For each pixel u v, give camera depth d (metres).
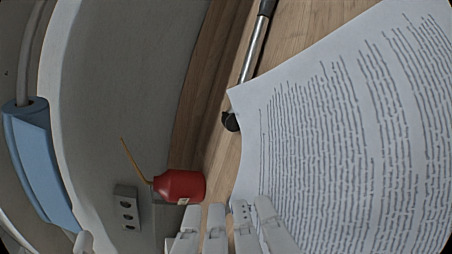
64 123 0.234
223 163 0.228
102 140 0.301
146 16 0.254
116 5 0.209
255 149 0.162
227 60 0.293
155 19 0.265
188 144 0.379
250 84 0.173
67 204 0.090
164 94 0.336
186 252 0.057
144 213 0.422
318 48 0.101
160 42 0.291
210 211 0.099
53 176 0.076
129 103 0.308
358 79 0.068
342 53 0.079
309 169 0.096
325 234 0.064
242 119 0.185
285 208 0.105
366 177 0.054
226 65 0.293
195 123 0.368
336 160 0.077
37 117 0.072
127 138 0.330
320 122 0.095
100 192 0.332
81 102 0.249
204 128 0.347
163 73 0.319
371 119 0.058
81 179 0.292
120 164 0.340
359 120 0.066
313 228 0.074
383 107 0.050
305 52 0.114
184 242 0.066
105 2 0.190
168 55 0.309
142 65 0.293
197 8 0.291
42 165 0.066
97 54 0.235
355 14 0.062
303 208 0.089
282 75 0.140
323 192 0.079
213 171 0.257
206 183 0.277
